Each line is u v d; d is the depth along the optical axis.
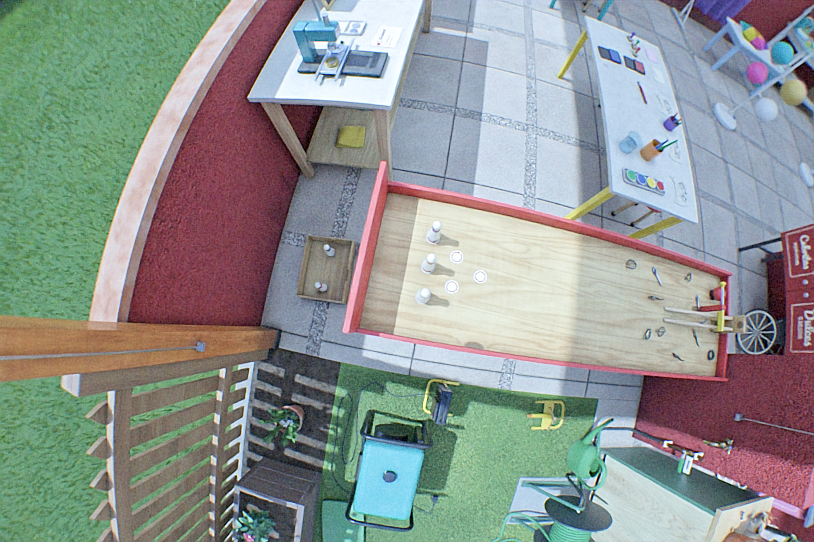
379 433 1.325
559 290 1.047
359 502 1.105
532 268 1.058
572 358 1.011
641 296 1.046
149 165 0.675
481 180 1.725
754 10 1.602
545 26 1.972
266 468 1.363
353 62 0.960
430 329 1.024
